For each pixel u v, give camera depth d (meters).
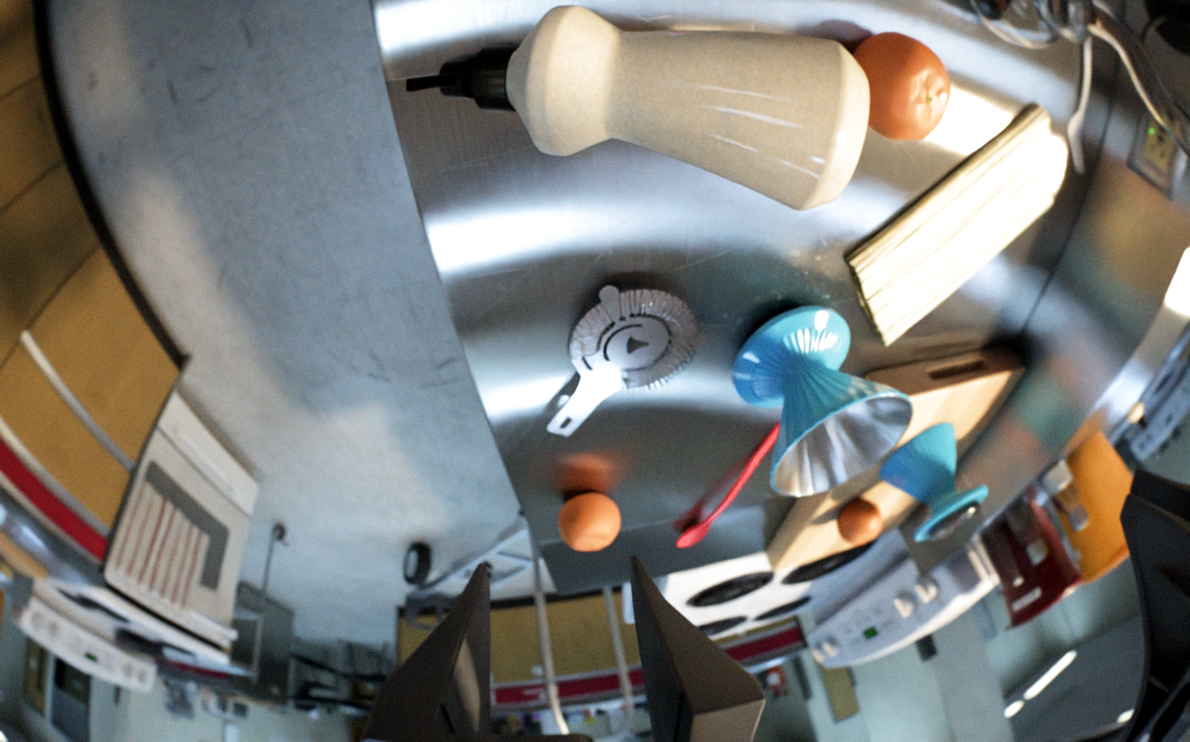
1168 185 0.132
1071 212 0.272
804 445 0.330
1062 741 0.493
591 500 0.439
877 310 0.326
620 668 1.586
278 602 3.003
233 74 0.671
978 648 2.095
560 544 0.545
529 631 3.040
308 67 0.736
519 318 0.290
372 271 1.185
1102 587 2.733
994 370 0.387
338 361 1.390
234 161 0.833
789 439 0.266
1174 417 1.064
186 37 0.537
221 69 0.647
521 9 0.158
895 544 0.850
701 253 0.276
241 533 1.511
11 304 0.386
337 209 1.025
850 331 0.351
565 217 0.244
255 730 3.096
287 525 2.100
